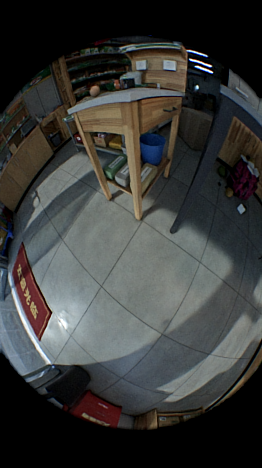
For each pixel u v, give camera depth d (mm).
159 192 996
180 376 411
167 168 951
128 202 980
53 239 920
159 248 825
